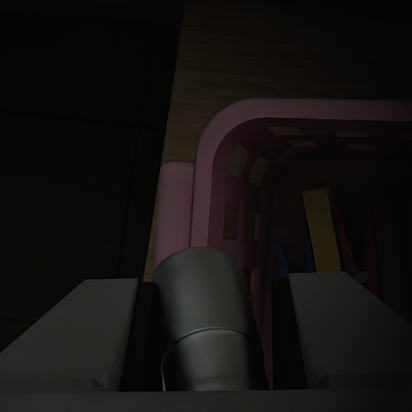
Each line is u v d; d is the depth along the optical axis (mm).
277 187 398
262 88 405
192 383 86
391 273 378
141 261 1279
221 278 97
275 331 94
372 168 381
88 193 1312
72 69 1321
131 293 97
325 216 373
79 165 1318
